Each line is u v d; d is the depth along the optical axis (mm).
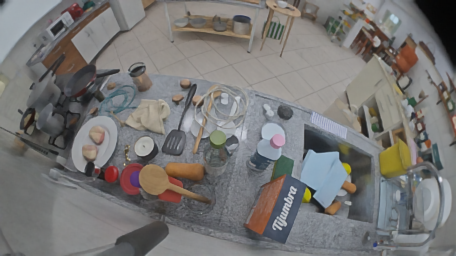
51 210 154
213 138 315
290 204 335
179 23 1791
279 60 1875
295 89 1738
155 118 583
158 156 581
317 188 669
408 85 608
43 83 497
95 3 1264
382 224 485
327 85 1788
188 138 596
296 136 598
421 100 510
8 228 54
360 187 652
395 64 714
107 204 402
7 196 89
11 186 118
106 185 555
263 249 410
